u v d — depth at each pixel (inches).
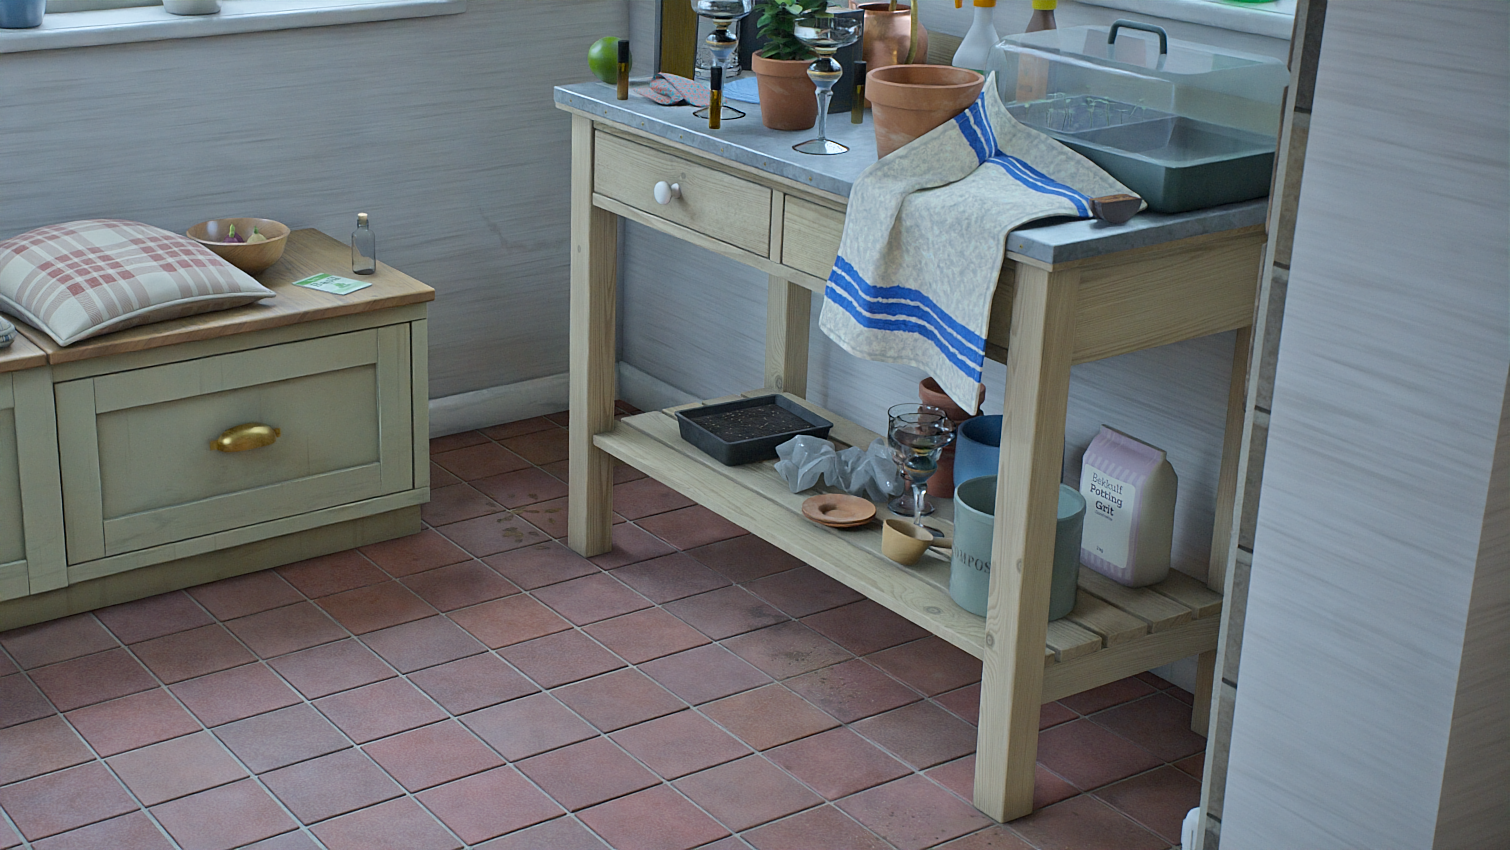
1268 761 85.73
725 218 122.54
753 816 111.67
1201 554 123.70
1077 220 103.69
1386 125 76.03
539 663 127.95
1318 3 77.52
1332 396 79.92
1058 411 104.43
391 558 142.33
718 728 120.54
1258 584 84.47
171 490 133.93
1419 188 75.37
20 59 138.82
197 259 133.56
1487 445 74.93
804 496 129.91
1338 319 79.10
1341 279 78.69
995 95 110.76
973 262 103.70
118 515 132.47
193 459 134.12
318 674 126.46
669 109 127.58
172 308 130.53
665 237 164.06
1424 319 76.10
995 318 105.03
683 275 162.90
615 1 161.97
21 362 124.87
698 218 124.81
